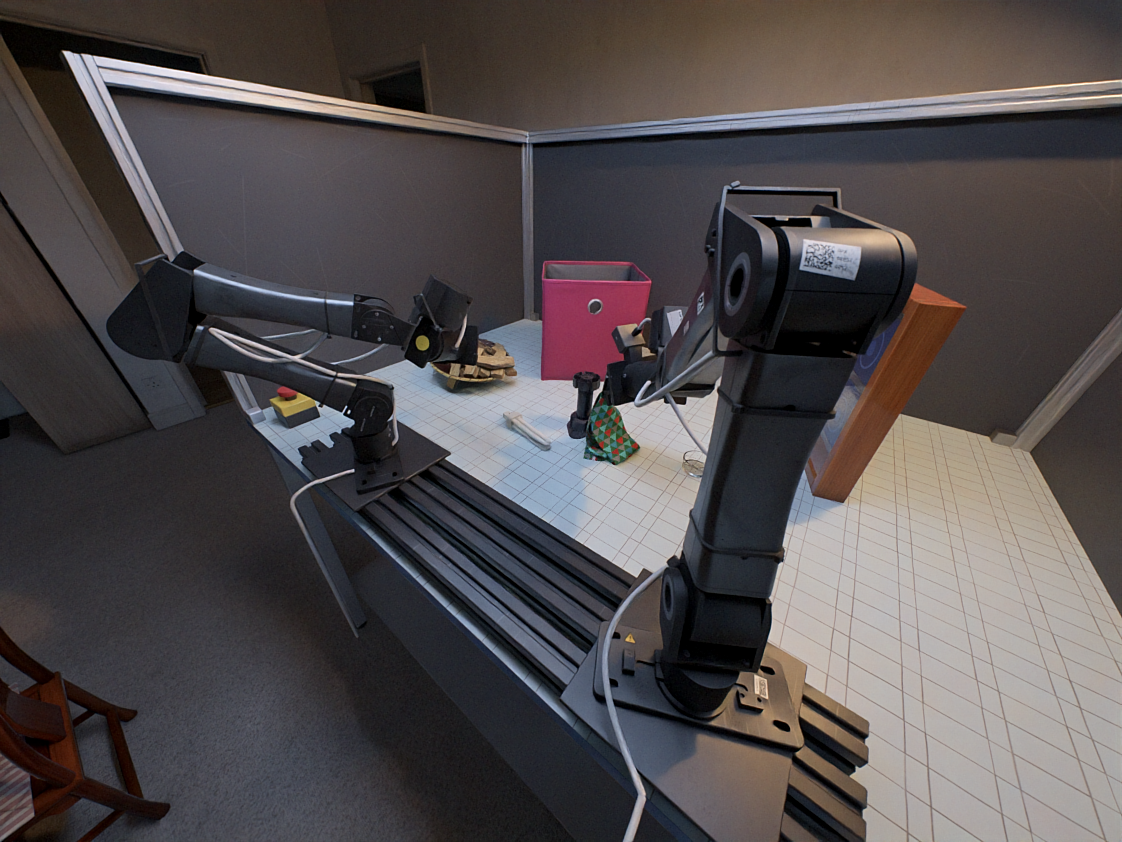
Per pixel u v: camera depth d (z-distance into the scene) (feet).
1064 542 1.932
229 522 5.790
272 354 1.675
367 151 2.896
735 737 1.101
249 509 6.027
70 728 2.807
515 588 1.617
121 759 3.179
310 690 3.889
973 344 2.618
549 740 2.974
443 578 1.562
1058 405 2.443
